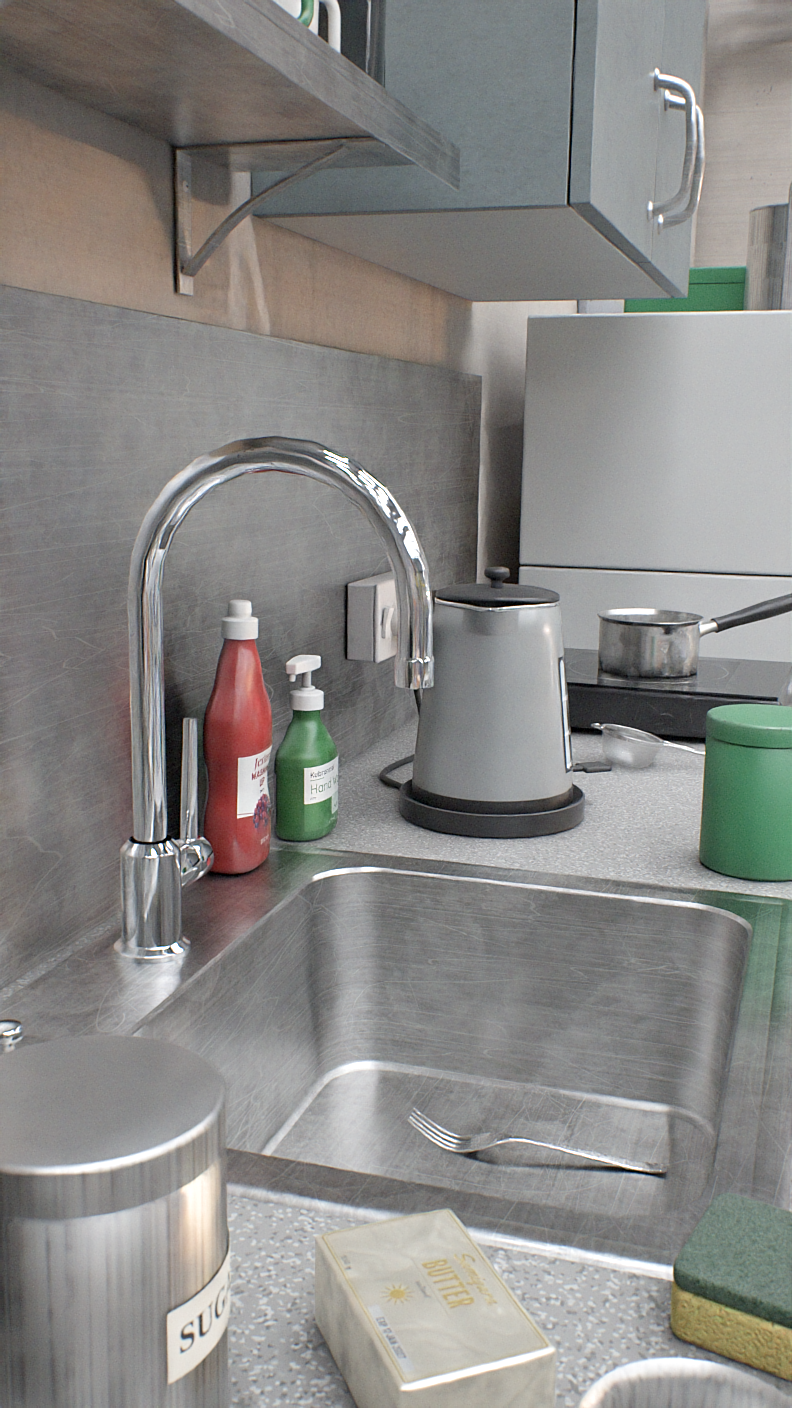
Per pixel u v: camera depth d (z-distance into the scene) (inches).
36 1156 17.38
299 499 53.03
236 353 46.54
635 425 79.02
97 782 39.53
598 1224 25.24
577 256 57.10
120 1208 17.43
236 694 43.70
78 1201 17.23
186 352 42.98
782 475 77.14
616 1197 38.63
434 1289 20.84
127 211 39.59
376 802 54.15
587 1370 21.48
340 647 58.83
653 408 78.55
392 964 45.86
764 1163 27.36
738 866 45.25
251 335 47.62
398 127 37.50
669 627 67.84
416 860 46.33
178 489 34.87
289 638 53.07
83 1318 17.57
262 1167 27.00
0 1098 18.74
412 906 45.41
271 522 50.52
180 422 42.92
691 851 48.34
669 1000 43.21
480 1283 21.01
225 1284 19.33
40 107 35.05
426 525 70.15
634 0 49.50
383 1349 19.47
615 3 45.84
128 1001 34.73
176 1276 18.16
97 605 38.80
